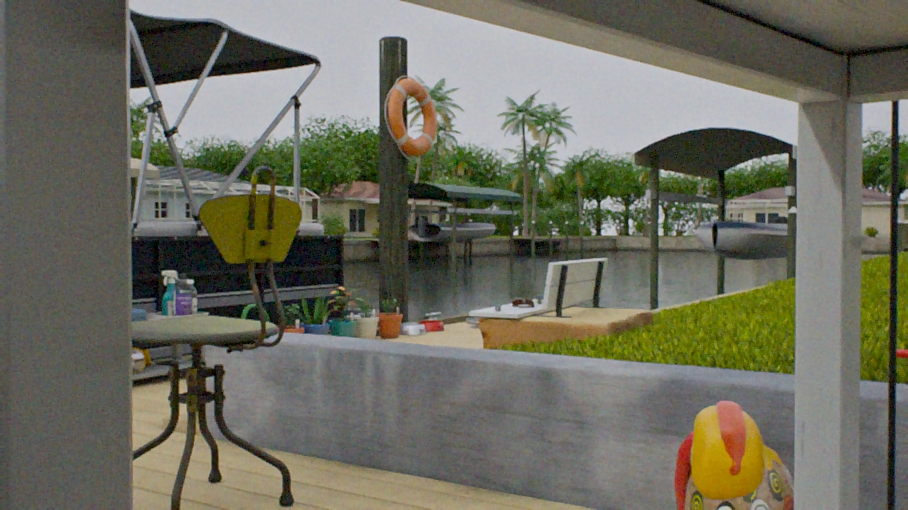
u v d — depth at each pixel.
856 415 0.481
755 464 1.677
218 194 5.505
